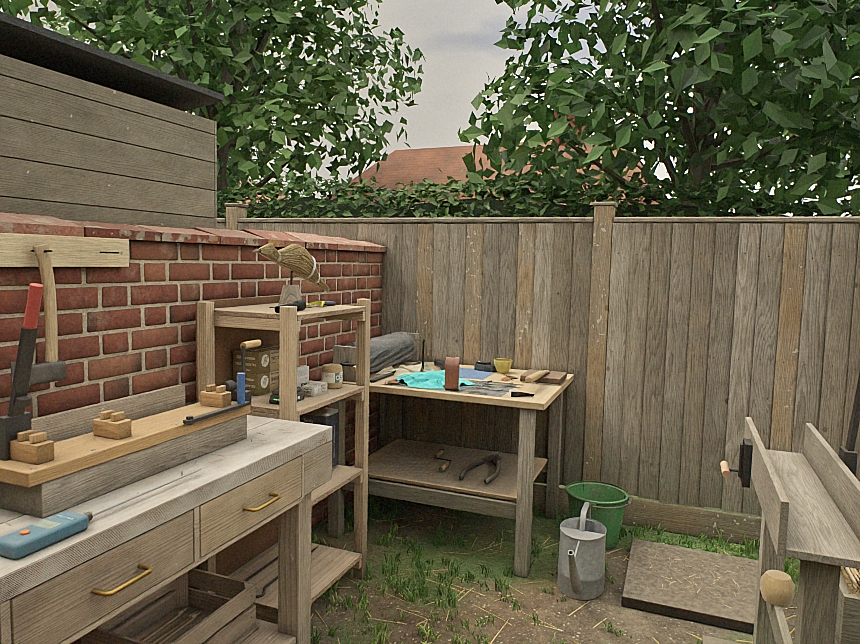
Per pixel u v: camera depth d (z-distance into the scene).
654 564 2.886
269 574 2.561
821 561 1.429
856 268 2.951
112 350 2.044
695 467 3.278
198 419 1.646
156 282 2.207
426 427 3.825
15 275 1.734
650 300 3.295
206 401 1.828
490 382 3.148
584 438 3.473
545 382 3.138
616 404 3.401
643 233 3.289
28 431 1.325
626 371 3.366
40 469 1.266
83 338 1.943
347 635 2.365
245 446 1.801
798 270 3.043
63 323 1.878
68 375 1.902
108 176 2.261
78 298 1.920
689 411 3.265
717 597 2.610
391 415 3.796
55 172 2.071
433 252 3.729
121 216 2.323
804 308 3.040
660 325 3.290
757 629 2.196
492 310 3.618
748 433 2.144
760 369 3.131
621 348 3.372
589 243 3.396
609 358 3.393
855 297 2.961
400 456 3.440
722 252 3.156
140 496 1.412
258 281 2.737
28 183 1.988
